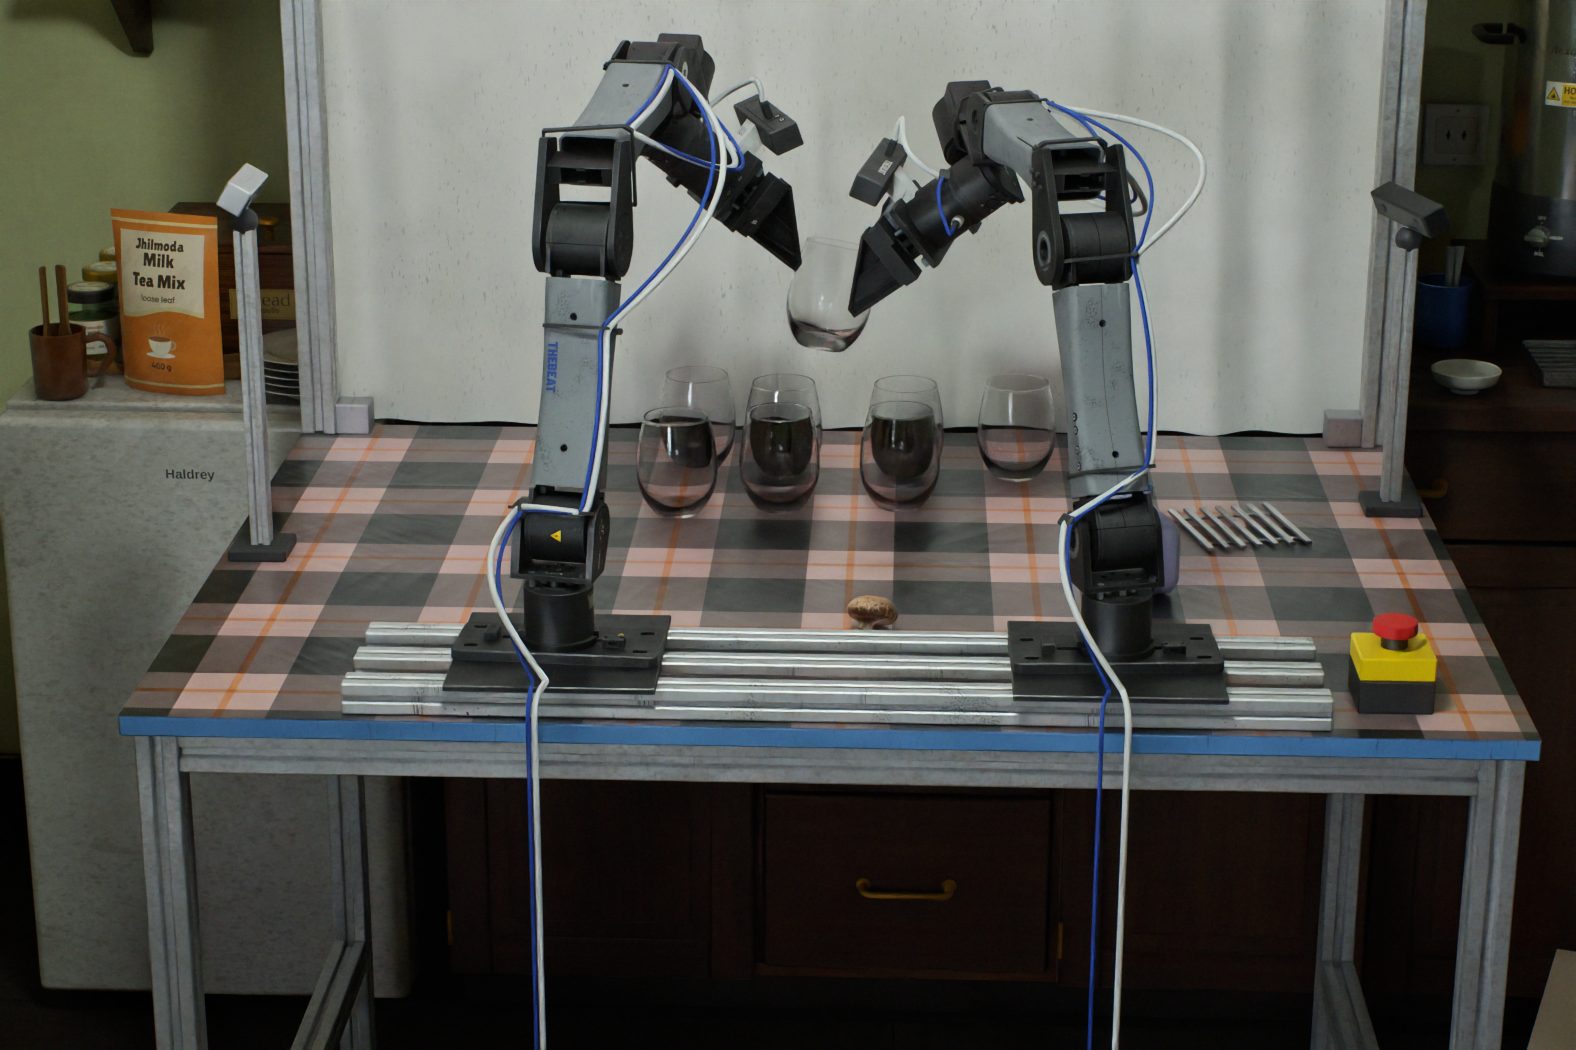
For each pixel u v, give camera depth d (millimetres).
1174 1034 4002
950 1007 4055
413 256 3554
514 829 3934
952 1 3442
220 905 3971
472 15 3463
